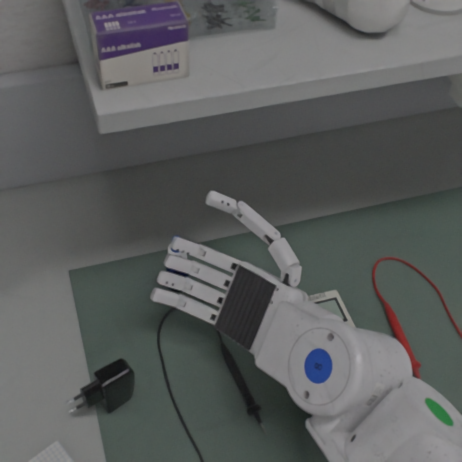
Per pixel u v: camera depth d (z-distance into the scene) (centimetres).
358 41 63.7
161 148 101.7
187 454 73.3
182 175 101.7
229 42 62.9
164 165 102.9
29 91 88.0
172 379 79.1
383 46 63.3
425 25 65.9
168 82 58.6
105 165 100.8
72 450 73.3
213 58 61.1
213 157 104.5
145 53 56.1
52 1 83.9
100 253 91.3
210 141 103.6
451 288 89.3
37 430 74.7
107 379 71.8
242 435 74.9
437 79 108.7
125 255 91.2
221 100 58.2
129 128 57.4
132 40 54.9
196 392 78.1
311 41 63.5
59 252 91.2
